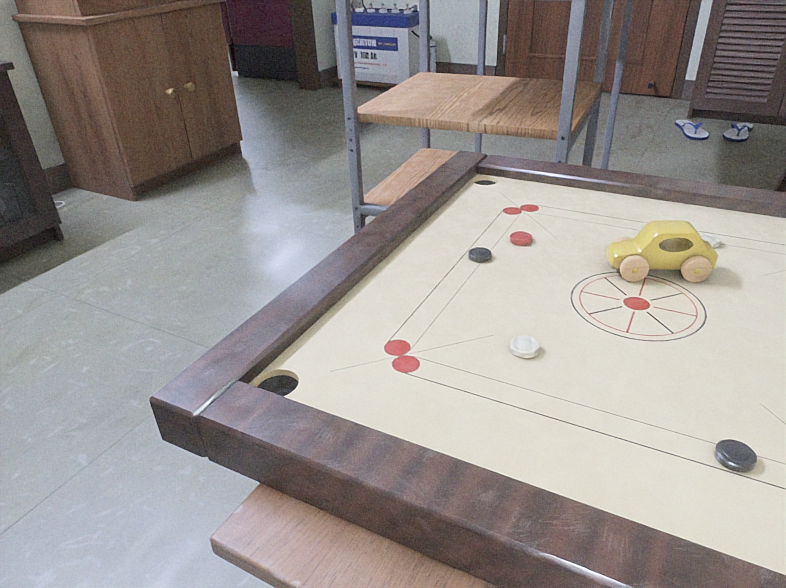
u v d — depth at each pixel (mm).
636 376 590
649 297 709
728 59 2641
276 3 3567
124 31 2004
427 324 678
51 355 1429
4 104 1693
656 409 550
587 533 423
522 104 1385
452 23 3518
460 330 666
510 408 558
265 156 2595
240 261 1794
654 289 723
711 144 2522
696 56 3003
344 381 600
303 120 3046
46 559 964
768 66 2586
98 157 2191
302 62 3522
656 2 2975
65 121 2184
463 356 627
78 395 1302
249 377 601
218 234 1956
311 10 3373
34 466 1133
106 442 1179
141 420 1229
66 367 1387
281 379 628
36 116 2191
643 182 960
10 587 925
